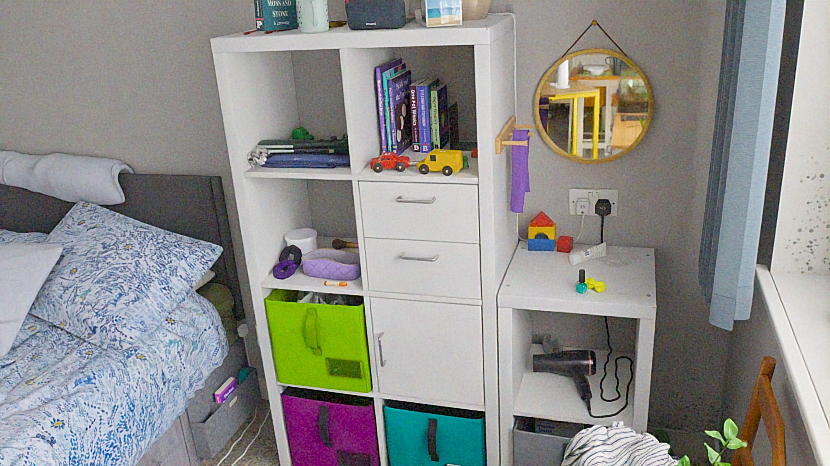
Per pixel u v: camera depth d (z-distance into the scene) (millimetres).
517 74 2062
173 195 2488
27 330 2169
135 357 2026
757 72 1257
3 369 1960
